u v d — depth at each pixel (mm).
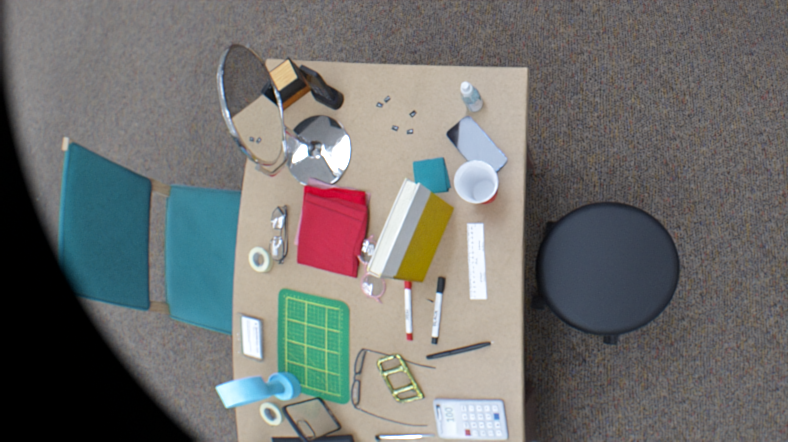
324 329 819
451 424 727
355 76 1119
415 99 1097
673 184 1734
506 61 1966
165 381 1134
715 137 1820
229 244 1114
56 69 1818
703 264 1586
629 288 1067
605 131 1833
